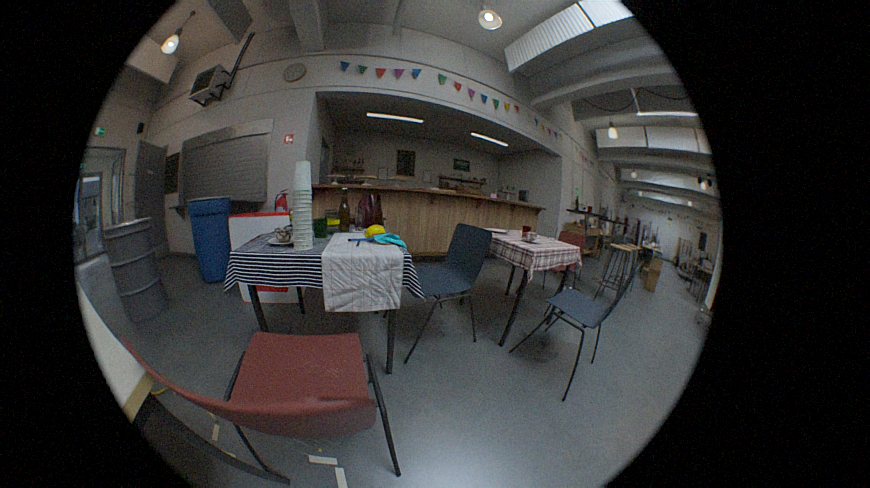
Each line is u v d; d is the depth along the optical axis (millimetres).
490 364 882
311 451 329
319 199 2283
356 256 630
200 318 835
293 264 587
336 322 1276
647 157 1436
